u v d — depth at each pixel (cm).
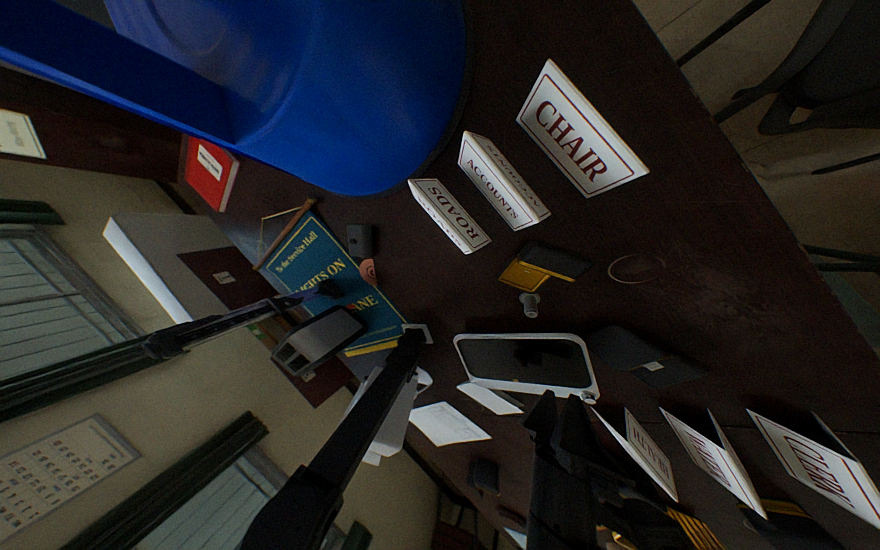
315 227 50.2
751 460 32.1
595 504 18.9
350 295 56.4
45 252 141.3
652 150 22.9
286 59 15.3
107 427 115.5
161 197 204.3
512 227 31.6
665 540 16.8
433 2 17.9
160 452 123.4
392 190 37.0
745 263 23.6
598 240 28.3
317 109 18.2
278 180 49.3
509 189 24.4
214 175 56.1
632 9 19.7
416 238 40.2
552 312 35.2
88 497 102.2
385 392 30.7
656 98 21.3
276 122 18.3
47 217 136.9
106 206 170.6
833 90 29.8
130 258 93.1
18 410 98.8
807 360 24.8
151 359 137.8
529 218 25.5
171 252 91.5
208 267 82.5
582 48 21.9
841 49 28.1
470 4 23.9
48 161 120.2
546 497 19.2
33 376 107.0
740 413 30.0
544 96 21.3
